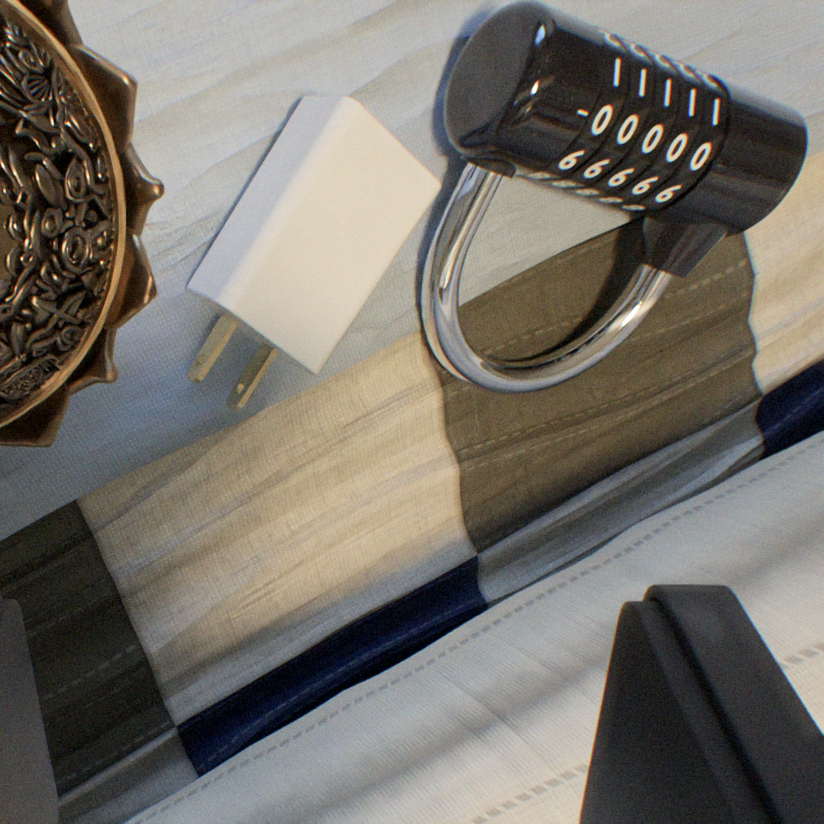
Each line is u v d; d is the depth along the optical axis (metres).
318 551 0.276
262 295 0.214
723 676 0.071
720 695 0.070
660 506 0.314
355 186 0.212
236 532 0.266
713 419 0.307
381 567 0.289
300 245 0.213
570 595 0.241
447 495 0.286
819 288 0.306
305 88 0.227
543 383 0.270
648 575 0.239
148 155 0.220
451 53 0.236
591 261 0.274
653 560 0.244
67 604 0.255
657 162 0.229
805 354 0.311
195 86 0.219
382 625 0.296
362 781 0.204
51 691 0.262
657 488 0.314
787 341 0.309
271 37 0.221
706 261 0.288
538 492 0.299
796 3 0.263
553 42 0.208
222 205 0.230
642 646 0.079
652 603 0.081
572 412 0.290
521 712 0.210
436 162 0.244
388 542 0.286
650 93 0.221
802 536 0.234
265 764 0.218
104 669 0.265
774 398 0.316
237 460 0.259
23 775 0.093
